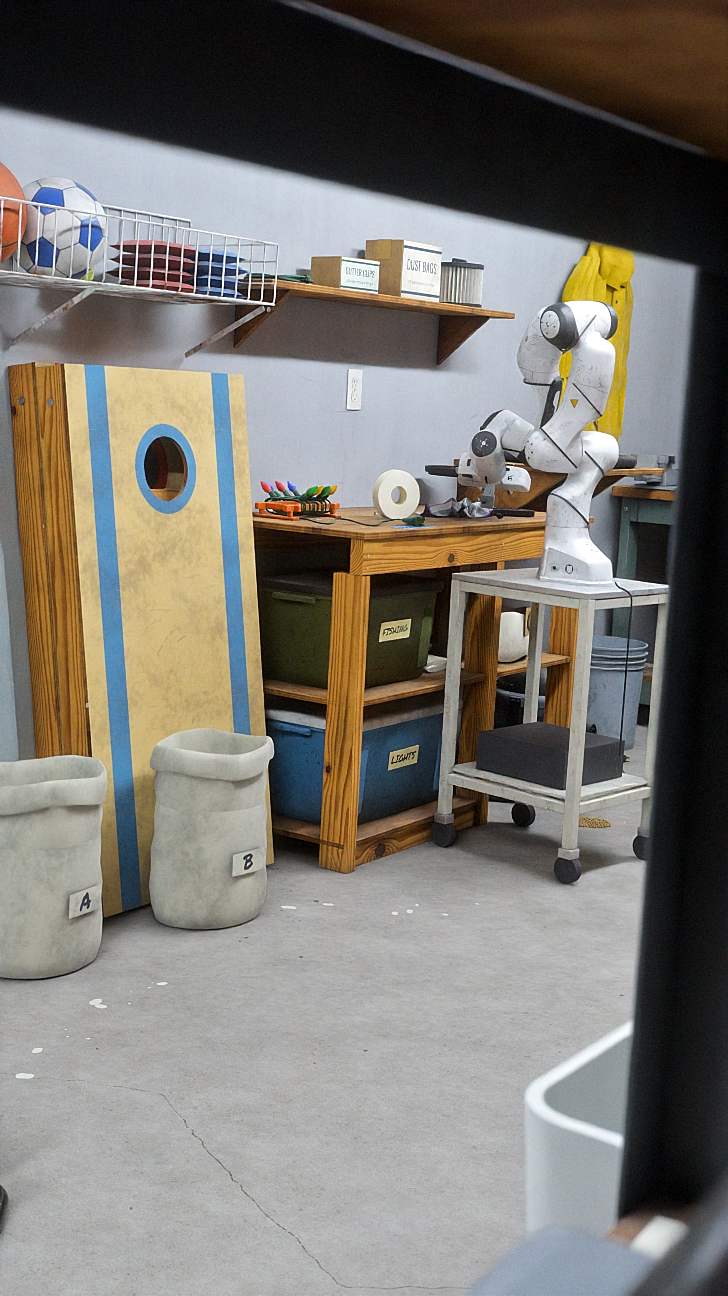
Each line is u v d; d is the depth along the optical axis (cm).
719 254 62.7
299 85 40.8
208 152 38.4
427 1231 237.1
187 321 410.7
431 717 443.9
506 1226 239.8
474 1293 34.5
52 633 364.1
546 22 41.4
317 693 414.4
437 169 46.3
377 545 402.0
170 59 37.0
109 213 383.7
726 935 67.9
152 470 407.4
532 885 409.5
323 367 459.2
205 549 391.8
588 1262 35.3
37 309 369.3
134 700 371.7
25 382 361.3
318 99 41.5
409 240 485.3
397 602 426.7
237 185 419.3
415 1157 259.9
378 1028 311.9
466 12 40.7
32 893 323.3
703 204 60.9
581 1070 83.8
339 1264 226.9
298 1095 280.5
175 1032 304.8
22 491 365.2
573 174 52.7
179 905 360.9
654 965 67.6
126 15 35.7
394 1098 281.3
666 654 64.6
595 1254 35.7
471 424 527.5
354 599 400.7
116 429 367.1
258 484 442.4
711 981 68.5
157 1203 241.0
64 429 355.9
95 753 361.5
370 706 441.8
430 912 383.7
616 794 423.4
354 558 399.2
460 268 484.7
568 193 52.6
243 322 399.2
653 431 638.1
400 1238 234.7
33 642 367.9
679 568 64.4
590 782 425.5
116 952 345.7
